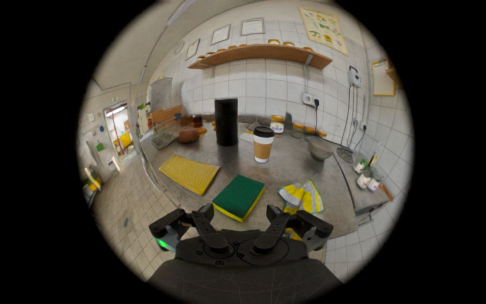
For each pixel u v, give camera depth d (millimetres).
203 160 336
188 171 270
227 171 294
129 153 1496
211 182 250
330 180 219
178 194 189
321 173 260
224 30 344
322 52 221
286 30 220
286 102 599
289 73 482
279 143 463
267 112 685
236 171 295
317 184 222
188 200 182
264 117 689
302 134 592
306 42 233
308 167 299
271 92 607
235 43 448
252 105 702
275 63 477
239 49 349
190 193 204
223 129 397
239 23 264
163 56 608
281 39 312
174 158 320
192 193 205
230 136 416
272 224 55
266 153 310
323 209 133
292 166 311
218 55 410
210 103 818
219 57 450
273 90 594
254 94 657
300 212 71
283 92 574
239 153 384
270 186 242
